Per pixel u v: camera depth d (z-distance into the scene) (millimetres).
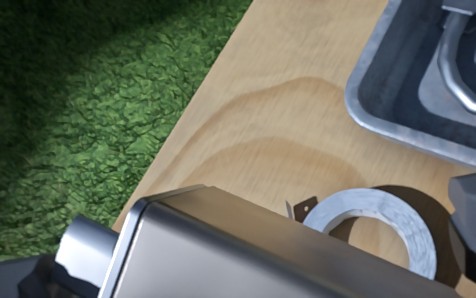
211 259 52
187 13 1280
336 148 240
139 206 55
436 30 244
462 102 211
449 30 227
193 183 263
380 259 71
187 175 267
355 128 241
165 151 281
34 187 1241
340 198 213
